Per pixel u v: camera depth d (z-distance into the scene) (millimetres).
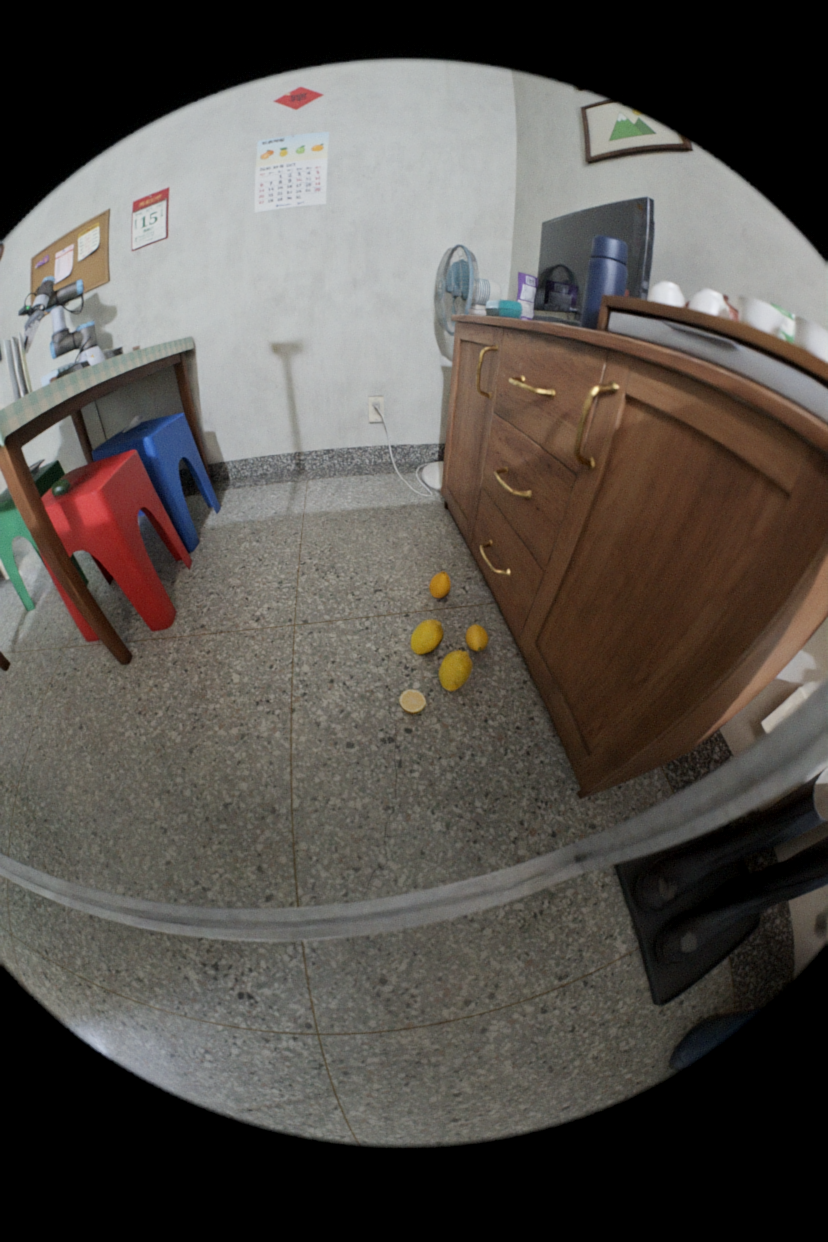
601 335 383
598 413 455
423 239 1030
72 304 780
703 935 320
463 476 1132
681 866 442
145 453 935
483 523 995
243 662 865
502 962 409
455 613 1012
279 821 594
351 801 635
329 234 961
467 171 775
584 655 594
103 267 723
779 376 171
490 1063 246
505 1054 259
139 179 435
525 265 1036
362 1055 268
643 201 302
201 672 834
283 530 1307
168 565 1150
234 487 1593
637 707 458
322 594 1055
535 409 628
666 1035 183
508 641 940
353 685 831
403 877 532
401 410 1601
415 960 419
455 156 710
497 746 724
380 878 529
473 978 390
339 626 965
